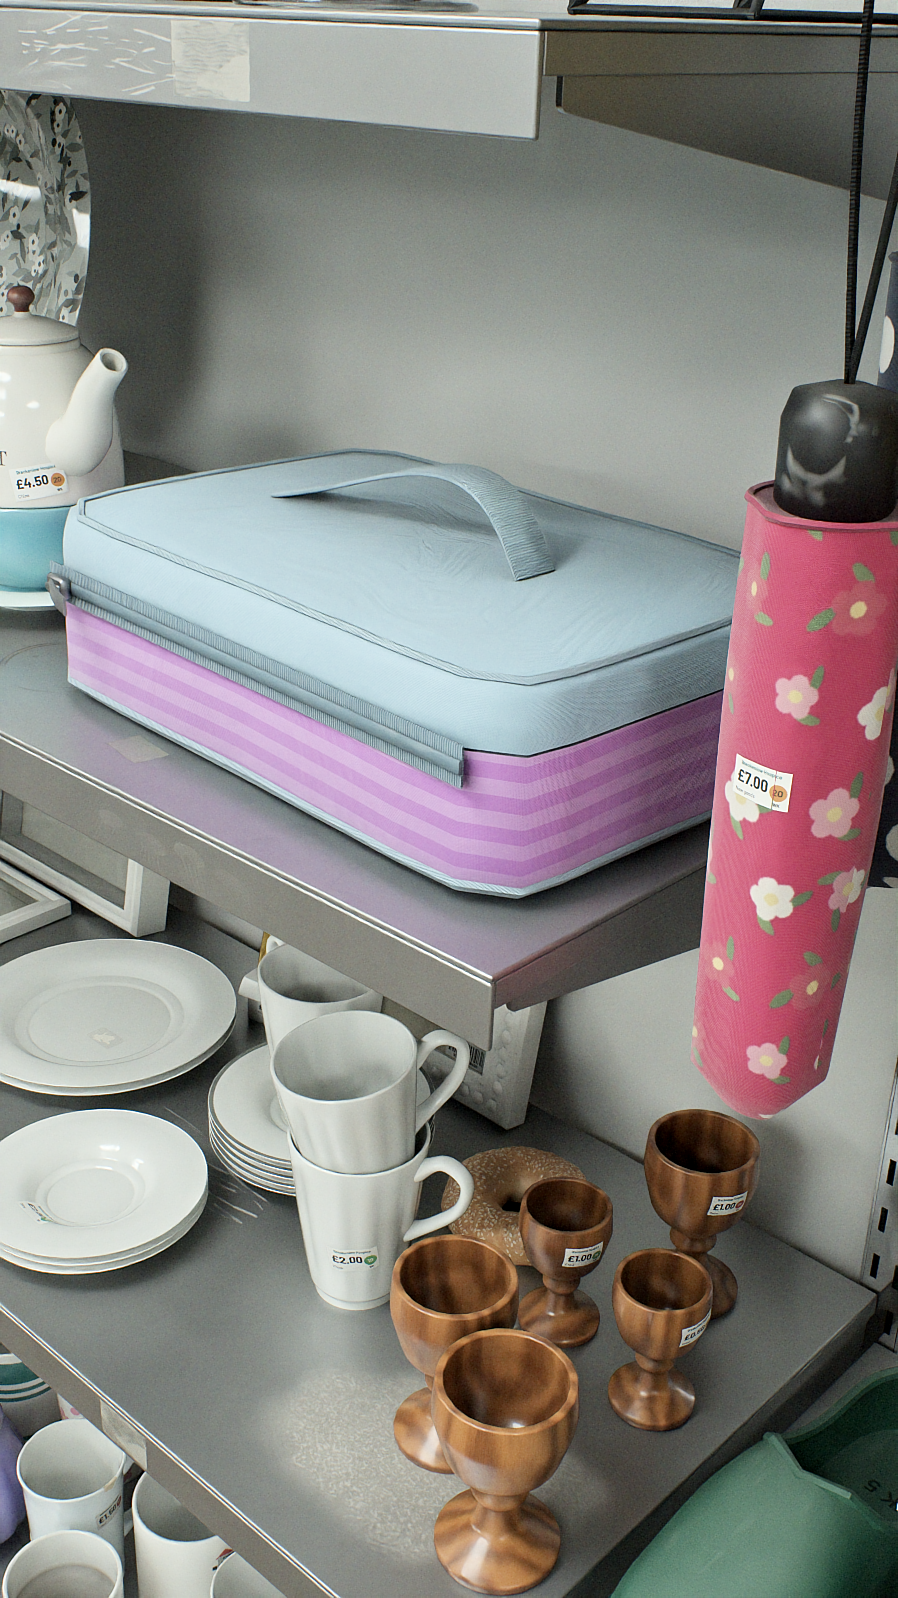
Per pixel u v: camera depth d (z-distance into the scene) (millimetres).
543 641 601
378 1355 885
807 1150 963
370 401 1028
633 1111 1052
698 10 581
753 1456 753
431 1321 772
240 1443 828
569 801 591
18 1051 1090
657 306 866
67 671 797
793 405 488
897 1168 905
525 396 943
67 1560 1130
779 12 576
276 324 1066
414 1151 892
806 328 811
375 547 696
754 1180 886
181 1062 1081
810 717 508
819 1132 953
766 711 514
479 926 588
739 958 550
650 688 605
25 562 846
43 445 821
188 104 535
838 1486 732
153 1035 1130
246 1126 997
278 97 507
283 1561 775
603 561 687
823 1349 903
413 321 985
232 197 1059
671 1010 1004
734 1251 967
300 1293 926
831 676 503
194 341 1125
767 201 806
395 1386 865
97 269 1174
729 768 535
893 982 888
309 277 1033
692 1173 871
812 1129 956
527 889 595
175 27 528
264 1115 1014
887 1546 740
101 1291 922
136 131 1103
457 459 993
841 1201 957
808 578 491
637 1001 1022
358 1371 874
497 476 679
